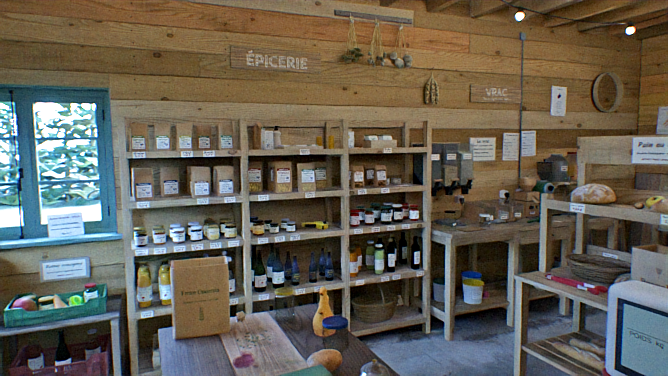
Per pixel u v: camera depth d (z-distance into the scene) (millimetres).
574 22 4522
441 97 3936
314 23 3417
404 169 3785
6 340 2770
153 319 3109
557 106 4509
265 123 3290
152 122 2982
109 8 2859
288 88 3371
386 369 1194
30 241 2758
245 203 2929
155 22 2972
